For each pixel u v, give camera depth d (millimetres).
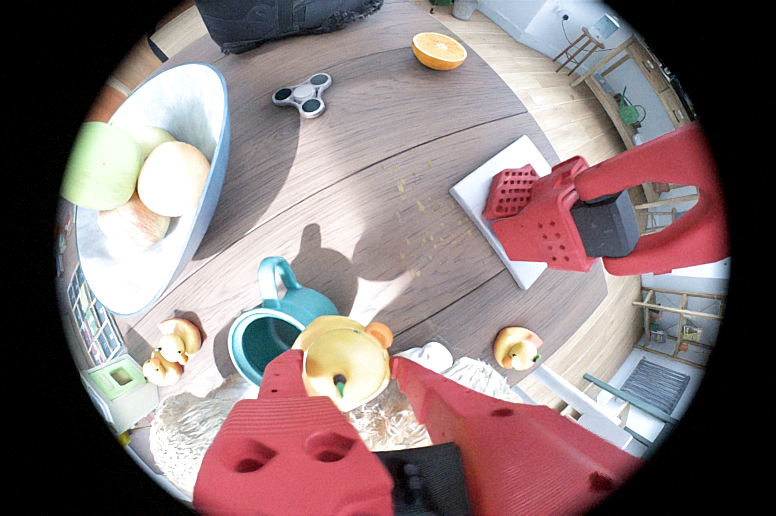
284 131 180
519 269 191
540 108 1058
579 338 1070
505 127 207
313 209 183
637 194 1206
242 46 155
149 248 139
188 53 155
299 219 182
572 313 215
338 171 186
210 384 165
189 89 110
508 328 194
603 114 1178
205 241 170
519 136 209
